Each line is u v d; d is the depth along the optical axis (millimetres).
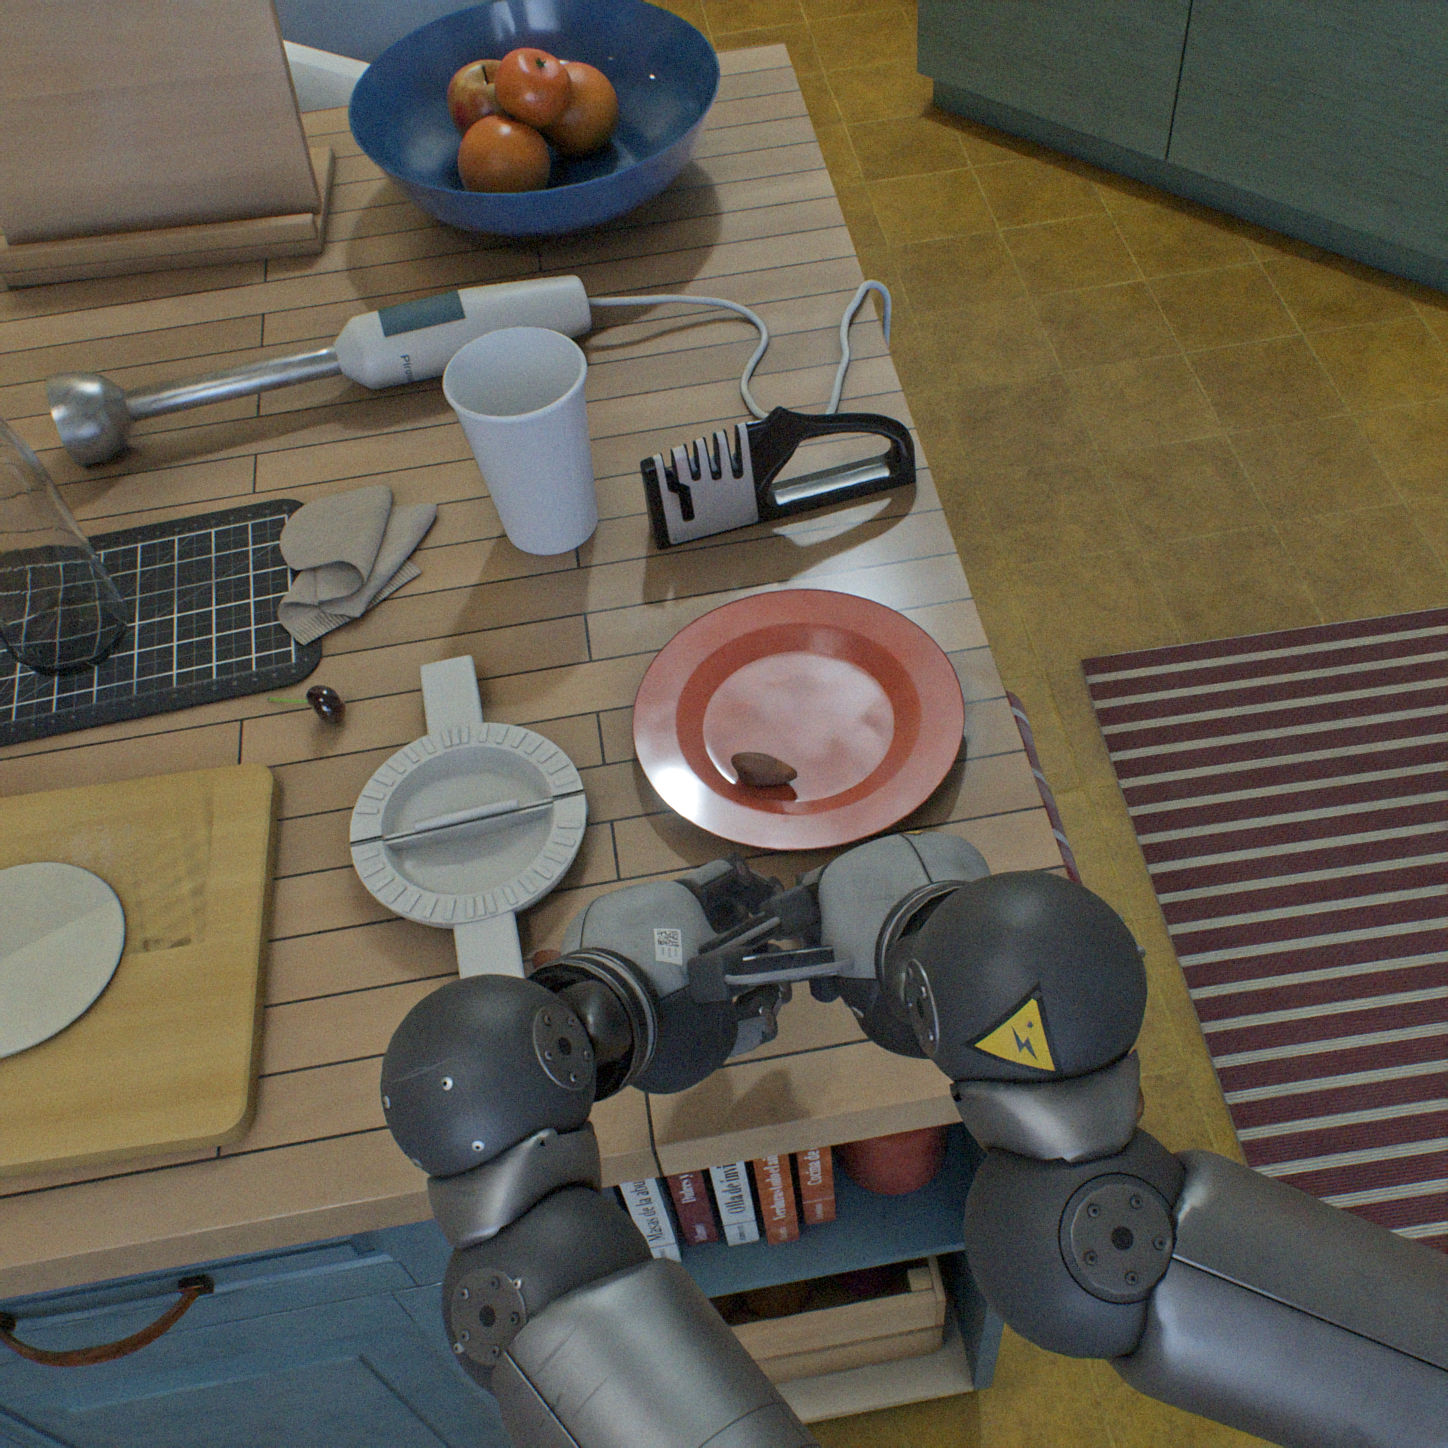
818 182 1285
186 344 1203
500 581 1028
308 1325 957
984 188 2795
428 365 1129
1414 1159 1659
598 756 934
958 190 2796
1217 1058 1744
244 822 900
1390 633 2104
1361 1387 444
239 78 1216
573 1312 495
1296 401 2403
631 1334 490
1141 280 2607
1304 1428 451
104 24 1190
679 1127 787
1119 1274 449
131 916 865
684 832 896
